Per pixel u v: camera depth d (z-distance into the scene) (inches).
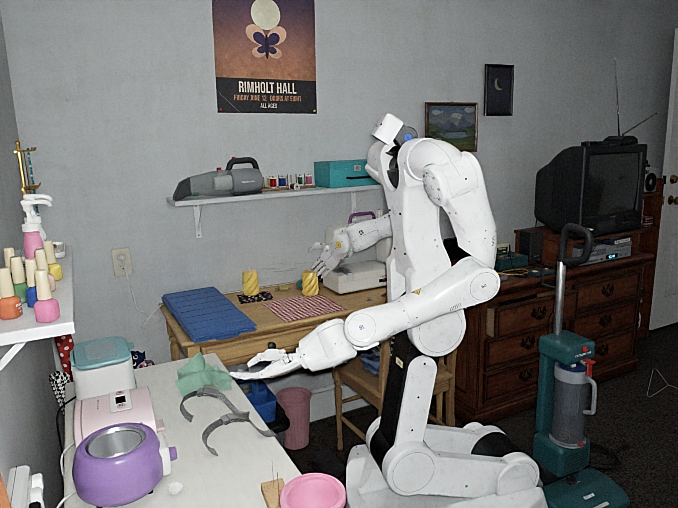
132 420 44.43
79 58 75.68
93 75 76.93
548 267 107.14
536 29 114.13
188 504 38.10
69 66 75.29
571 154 102.74
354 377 85.00
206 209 88.36
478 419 100.35
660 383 115.33
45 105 74.81
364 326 47.07
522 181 120.39
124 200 82.15
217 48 84.30
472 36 106.68
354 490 65.03
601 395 111.25
